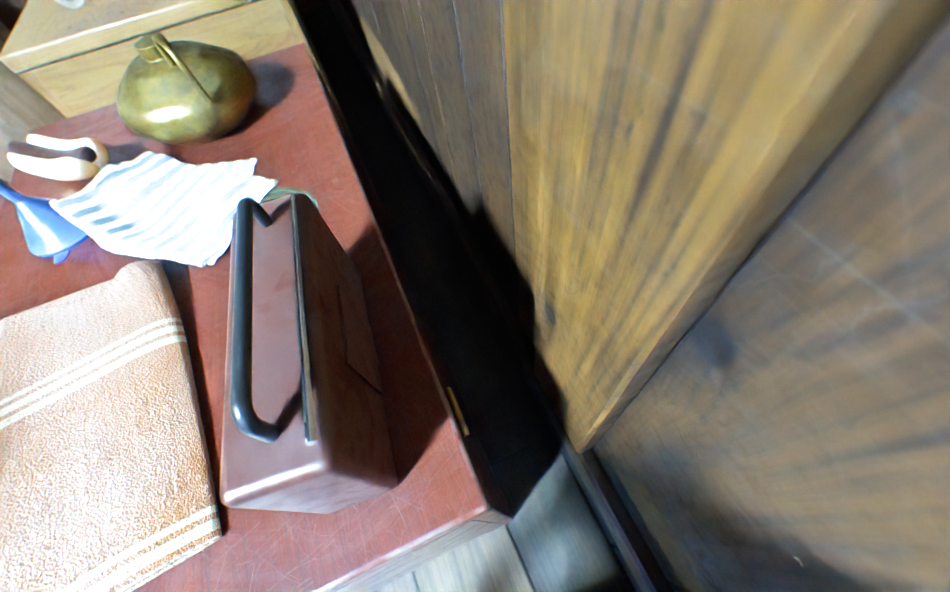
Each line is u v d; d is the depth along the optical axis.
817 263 0.135
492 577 0.732
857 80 0.095
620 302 0.237
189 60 0.544
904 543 0.148
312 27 1.702
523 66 0.278
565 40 0.180
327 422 0.222
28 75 0.740
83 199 0.503
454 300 1.061
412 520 0.303
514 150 0.363
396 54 0.749
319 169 0.538
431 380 0.361
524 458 0.835
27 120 1.333
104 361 0.386
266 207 0.317
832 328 0.140
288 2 0.815
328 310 0.281
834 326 0.139
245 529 0.313
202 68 0.548
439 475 0.318
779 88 0.101
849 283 0.128
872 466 0.148
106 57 0.765
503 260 0.604
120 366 0.380
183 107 0.534
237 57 0.598
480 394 0.918
